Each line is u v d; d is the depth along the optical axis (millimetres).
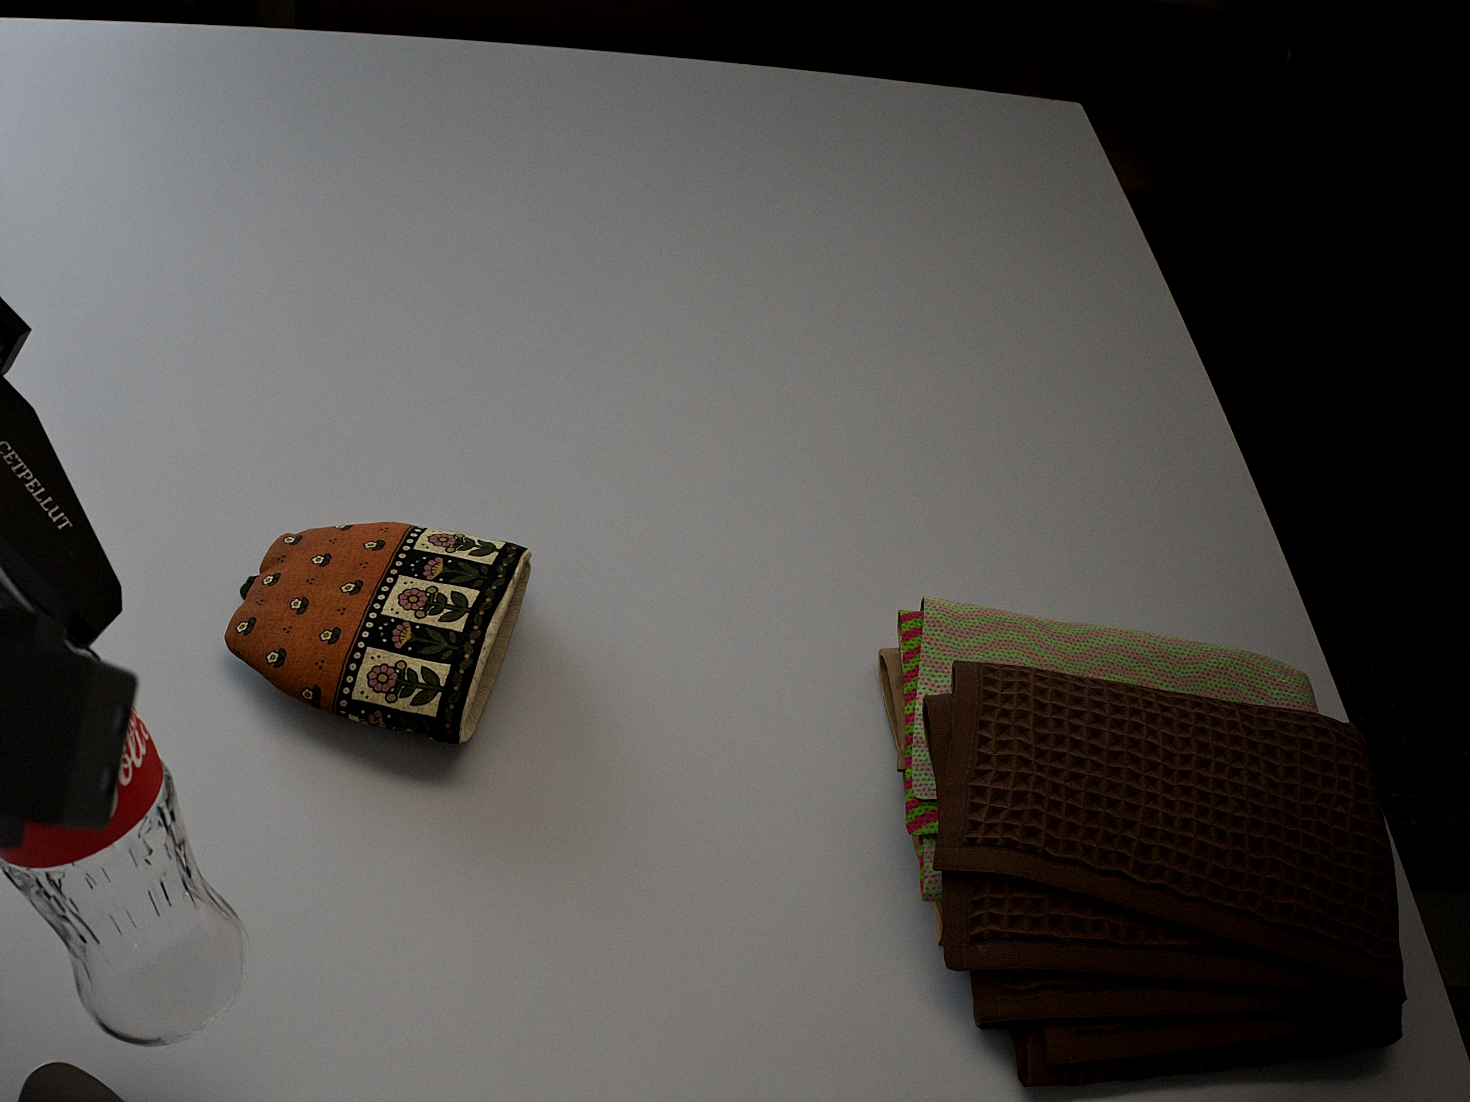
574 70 893
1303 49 1424
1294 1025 454
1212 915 461
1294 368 1727
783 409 684
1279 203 1563
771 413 682
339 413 679
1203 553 623
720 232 779
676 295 741
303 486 648
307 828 531
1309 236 1587
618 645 588
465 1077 468
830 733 559
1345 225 1568
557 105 864
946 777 498
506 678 577
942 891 487
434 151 828
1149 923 464
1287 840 469
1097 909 467
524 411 681
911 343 718
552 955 497
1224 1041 454
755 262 761
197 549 622
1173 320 737
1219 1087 457
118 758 233
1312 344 1696
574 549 623
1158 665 539
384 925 505
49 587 383
